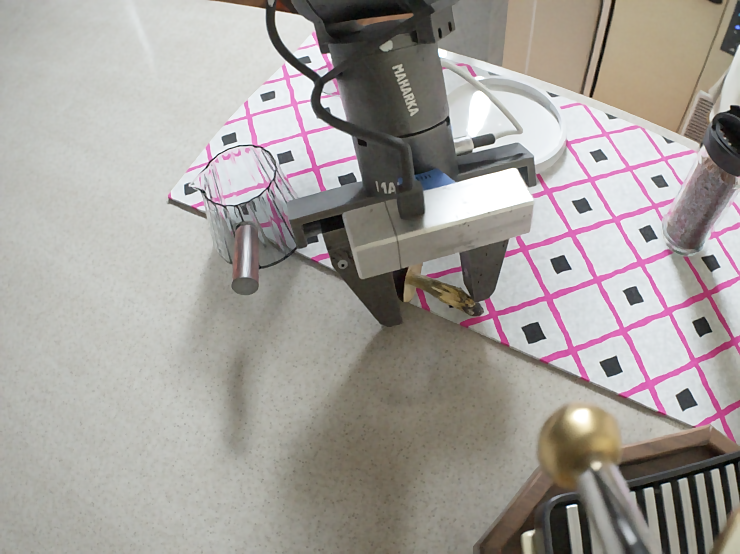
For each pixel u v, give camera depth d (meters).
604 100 1.506
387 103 0.275
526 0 1.422
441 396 0.361
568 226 0.416
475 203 0.260
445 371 0.370
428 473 0.335
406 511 0.324
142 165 0.491
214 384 0.376
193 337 0.396
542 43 1.521
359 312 0.397
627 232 0.410
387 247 0.258
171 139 0.505
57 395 0.377
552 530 0.261
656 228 0.409
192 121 0.515
